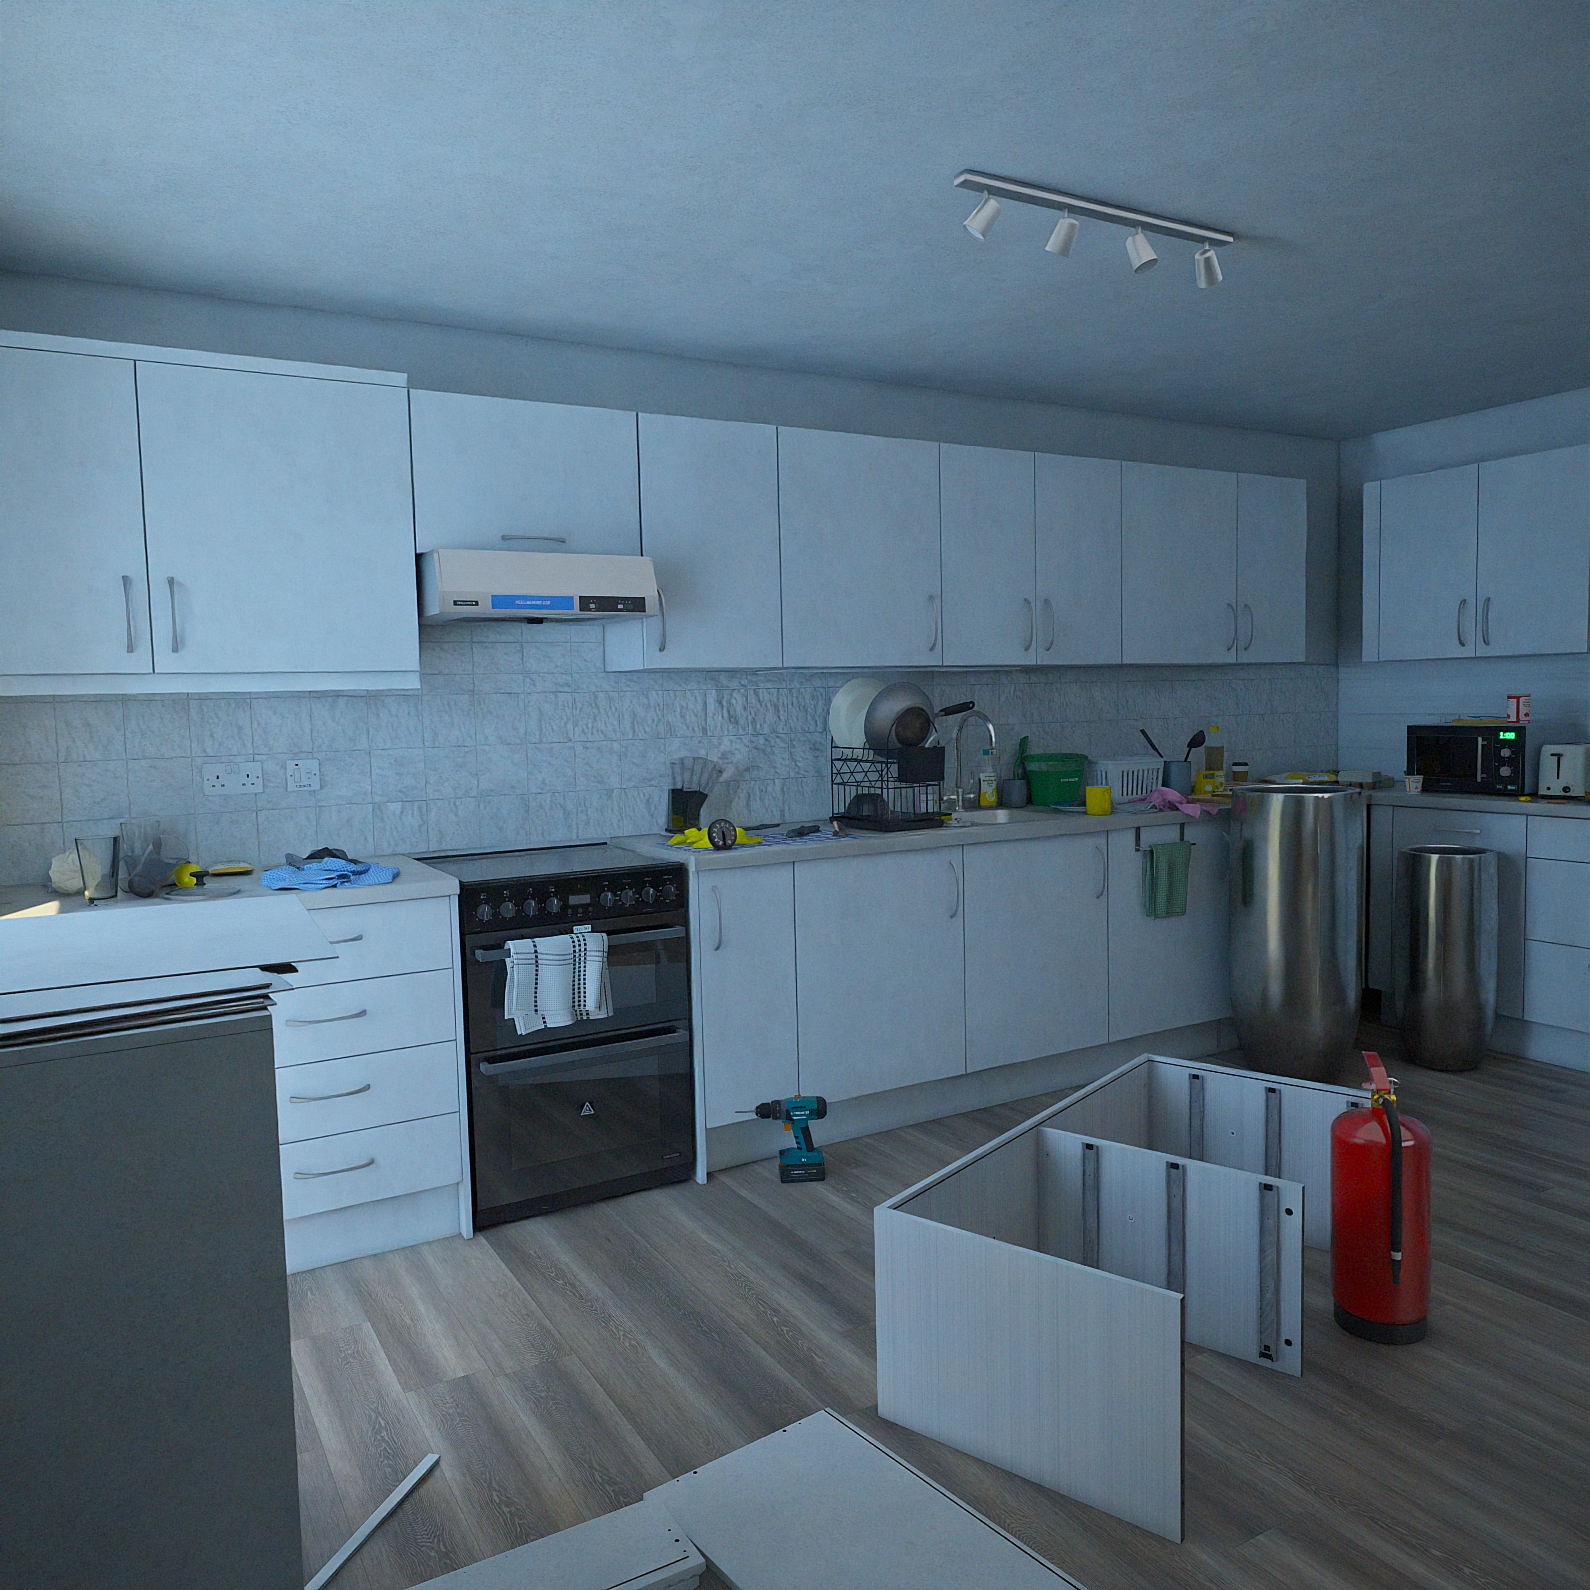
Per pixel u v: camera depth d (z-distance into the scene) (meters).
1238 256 3.096
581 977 3.143
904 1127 3.815
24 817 3.056
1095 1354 1.995
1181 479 4.544
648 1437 2.239
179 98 2.172
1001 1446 2.122
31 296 3.013
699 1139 3.394
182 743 3.222
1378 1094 2.528
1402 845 4.666
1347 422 5.081
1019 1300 2.078
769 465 3.689
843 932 3.592
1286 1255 2.381
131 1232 1.276
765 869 3.451
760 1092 3.481
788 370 4.067
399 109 2.231
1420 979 4.218
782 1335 2.586
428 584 3.164
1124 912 4.150
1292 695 5.381
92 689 2.859
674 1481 2.085
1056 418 4.647
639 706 3.857
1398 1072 4.238
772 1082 3.499
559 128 2.319
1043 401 4.587
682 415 3.887
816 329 3.623
